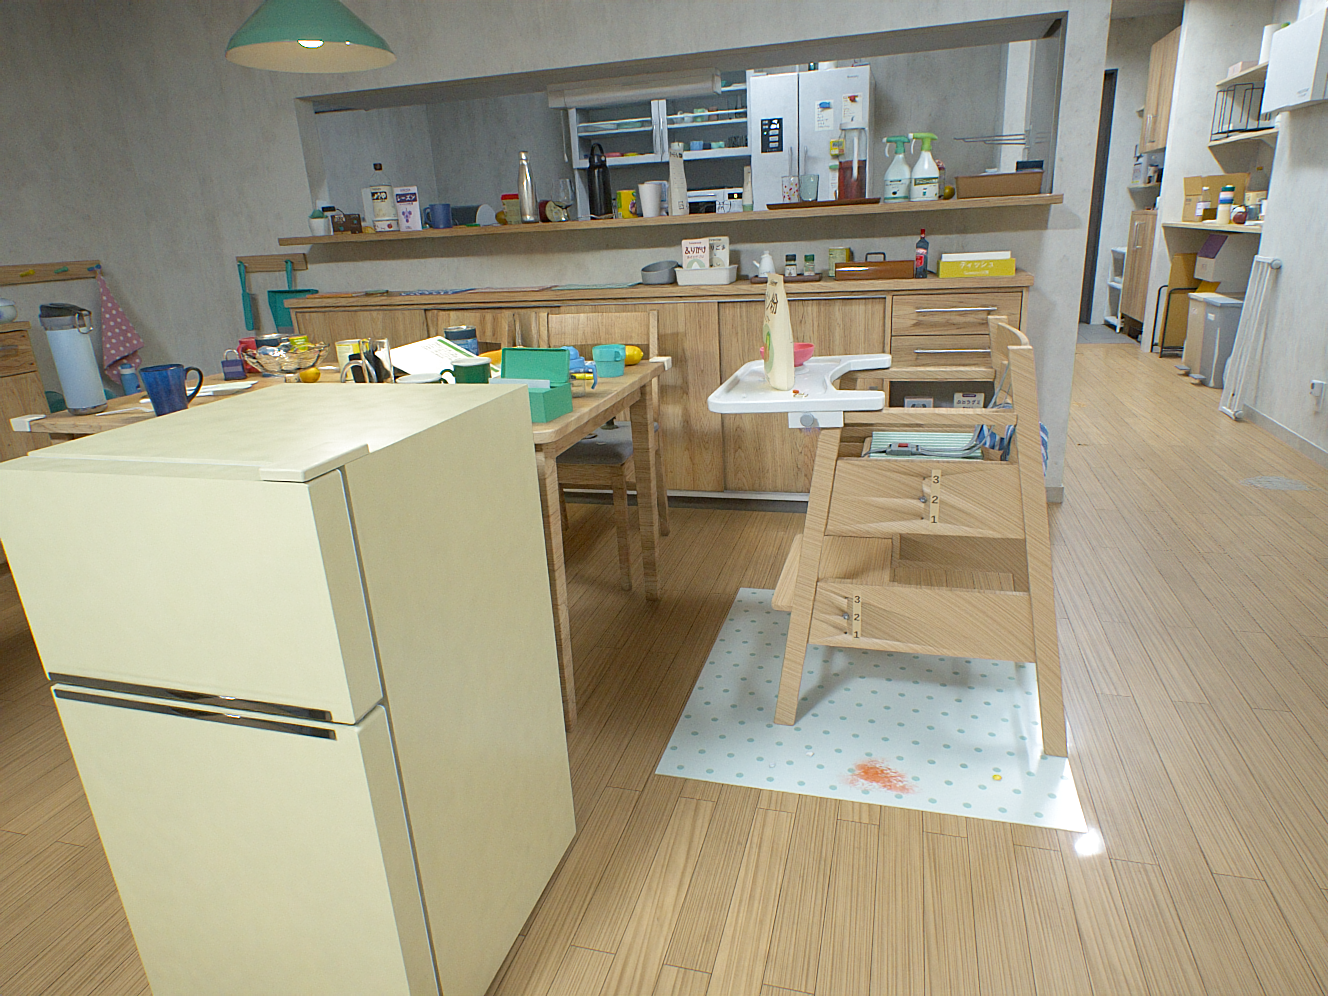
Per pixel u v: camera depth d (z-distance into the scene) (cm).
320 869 98.6
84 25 343.8
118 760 103.1
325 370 241.7
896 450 175.0
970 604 161.1
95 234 351.9
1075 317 284.4
